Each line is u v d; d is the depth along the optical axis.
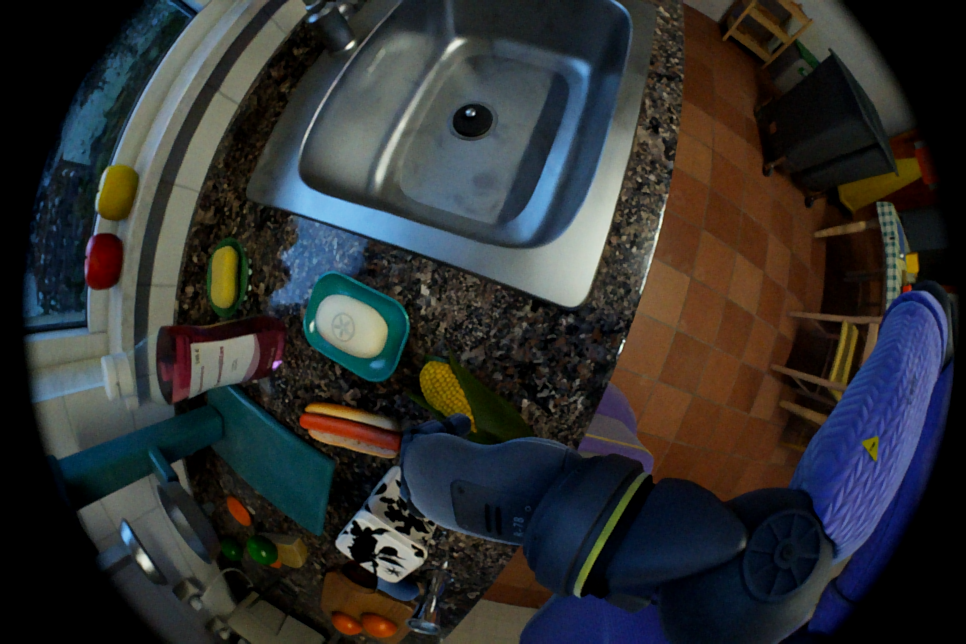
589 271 0.274
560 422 0.286
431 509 0.123
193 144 0.208
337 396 0.302
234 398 0.292
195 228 0.265
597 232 0.271
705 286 1.118
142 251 0.184
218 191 0.284
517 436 0.240
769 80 0.970
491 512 0.105
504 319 0.285
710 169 1.084
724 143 1.065
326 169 0.346
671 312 1.137
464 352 0.289
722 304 1.114
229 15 0.121
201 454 0.337
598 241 0.272
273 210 0.299
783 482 1.103
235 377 0.224
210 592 0.240
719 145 1.069
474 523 0.111
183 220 0.247
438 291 0.288
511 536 0.104
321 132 0.310
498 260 0.279
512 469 0.106
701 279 1.119
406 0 0.276
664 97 0.260
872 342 0.425
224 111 0.231
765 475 1.117
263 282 0.303
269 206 0.296
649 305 1.143
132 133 0.108
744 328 1.108
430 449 0.124
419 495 0.125
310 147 0.302
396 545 0.198
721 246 1.102
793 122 0.695
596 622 0.202
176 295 0.266
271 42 0.225
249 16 0.137
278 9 0.184
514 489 0.103
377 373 0.282
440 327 0.290
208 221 0.287
